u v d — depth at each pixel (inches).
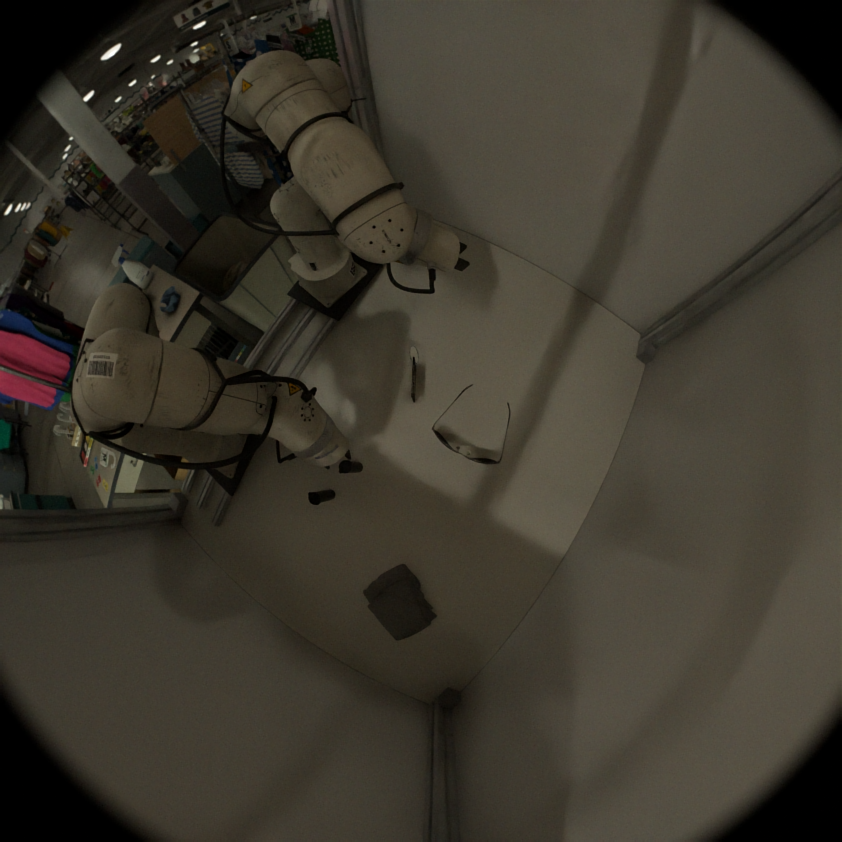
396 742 12.23
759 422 7.80
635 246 16.00
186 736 4.66
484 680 17.15
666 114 5.78
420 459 22.14
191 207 58.95
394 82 11.63
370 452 22.32
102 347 4.49
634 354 23.25
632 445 19.69
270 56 3.39
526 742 8.66
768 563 4.59
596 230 17.18
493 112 12.03
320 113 6.16
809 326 4.82
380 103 14.01
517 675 14.55
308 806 4.35
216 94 17.53
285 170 34.47
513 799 5.20
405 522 21.33
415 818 5.41
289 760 7.14
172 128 28.93
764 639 2.93
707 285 13.58
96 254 83.93
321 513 21.56
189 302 30.22
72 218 132.85
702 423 12.43
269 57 3.40
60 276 91.14
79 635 4.20
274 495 21.86
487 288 24.59
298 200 13.75
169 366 6.70
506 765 7.88
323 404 23.08
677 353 17.98
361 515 21.49
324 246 18.53
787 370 6.36
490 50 7.20
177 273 38.45
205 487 21.39
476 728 12.70
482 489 21.62
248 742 6.91
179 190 49.17
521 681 13.70
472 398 22.85
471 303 24.33
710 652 4.78
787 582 3.30
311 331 24.29
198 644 11.46
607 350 23.35
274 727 9.08
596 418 22.31
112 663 4.90
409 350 23.68
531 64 7.27
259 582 20.49
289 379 10.33
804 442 4.70
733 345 11.15
